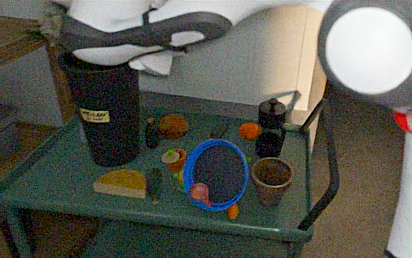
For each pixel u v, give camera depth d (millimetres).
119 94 847
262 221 836
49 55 1143
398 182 2142
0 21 1079
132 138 945
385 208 1931
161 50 430
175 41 398
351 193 2010
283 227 826
